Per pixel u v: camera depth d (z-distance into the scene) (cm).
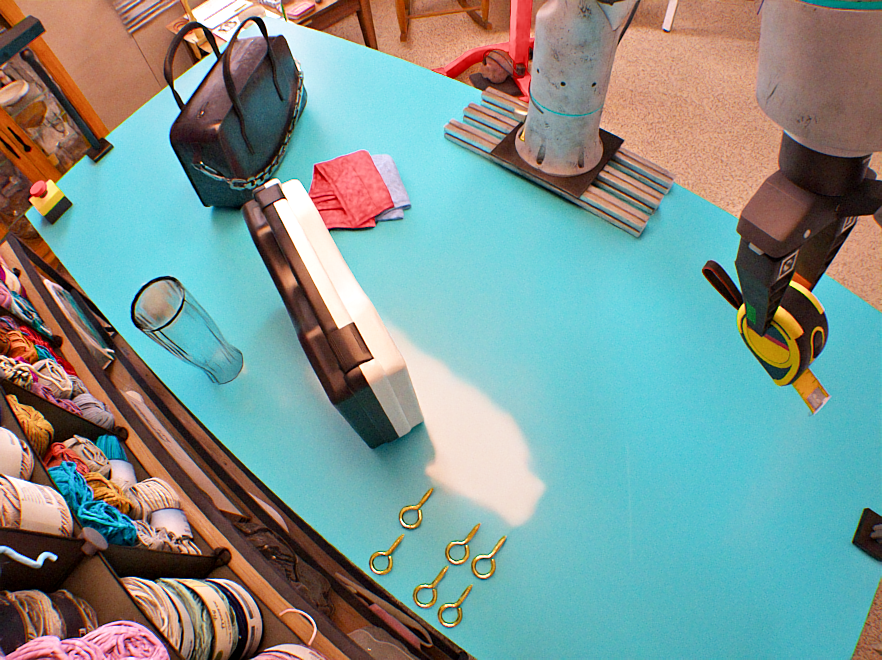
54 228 91.8
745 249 29.5
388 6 244.5
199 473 97.1
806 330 33.2
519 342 74.3
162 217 89.7
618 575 59.4
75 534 43.0
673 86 205.4
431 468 67.0
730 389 69.1
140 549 50.7
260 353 75.7
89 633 34.0
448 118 96.0
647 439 66.9
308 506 65.4
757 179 180.3
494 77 200.1
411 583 60.6
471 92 99.4
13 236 105.0
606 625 56.8
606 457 66.2
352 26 237.1
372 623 90.7
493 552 61.1
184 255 85.1
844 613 53.5
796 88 20.4
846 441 64.0
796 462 63.5
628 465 65.5
